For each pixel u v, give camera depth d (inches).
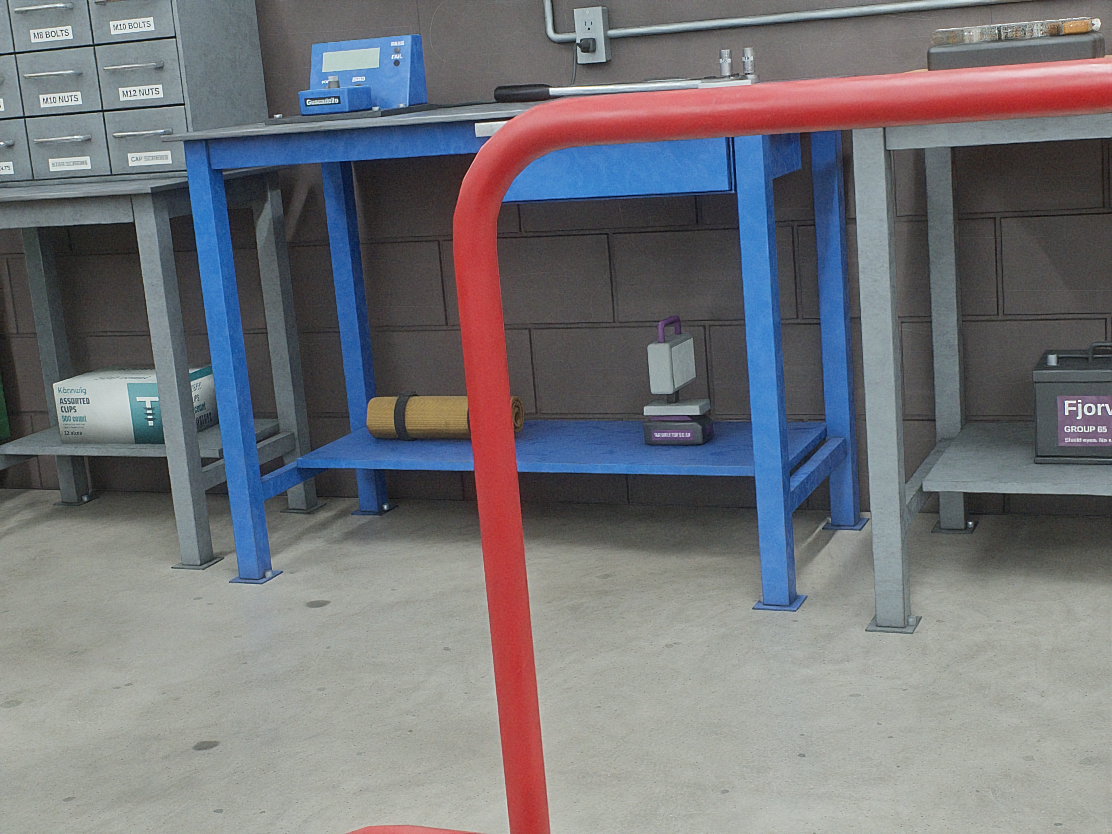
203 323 161.49
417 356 153.30
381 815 91.22
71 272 166.15
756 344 114.98
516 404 139.57
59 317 163.71
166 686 113.70
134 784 98.11
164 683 114.30
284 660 116.77
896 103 35.54
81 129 145.50
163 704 110.43
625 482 148.09
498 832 88.02
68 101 145.35
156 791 96.86
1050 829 83.19
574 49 135.54
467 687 108.77
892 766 91.79
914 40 130.39
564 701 105.01
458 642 117.35
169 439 139.20
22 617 131.60
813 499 141.75
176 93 141.02
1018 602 115.63
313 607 127.83
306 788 95.50
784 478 116.90
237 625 125.15
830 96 36.10
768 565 118.24
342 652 117.36
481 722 102.83
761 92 36.73
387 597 128.69
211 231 129.84
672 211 140.89
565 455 133.23
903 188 133.12
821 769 92.18
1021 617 112.71
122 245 163.09
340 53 135.06
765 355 114.91
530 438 140.20
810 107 36.24
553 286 146.57
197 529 140.39
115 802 95.85
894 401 108.95
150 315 137.16
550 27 140.79
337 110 128.89
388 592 129.90
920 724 96.96
